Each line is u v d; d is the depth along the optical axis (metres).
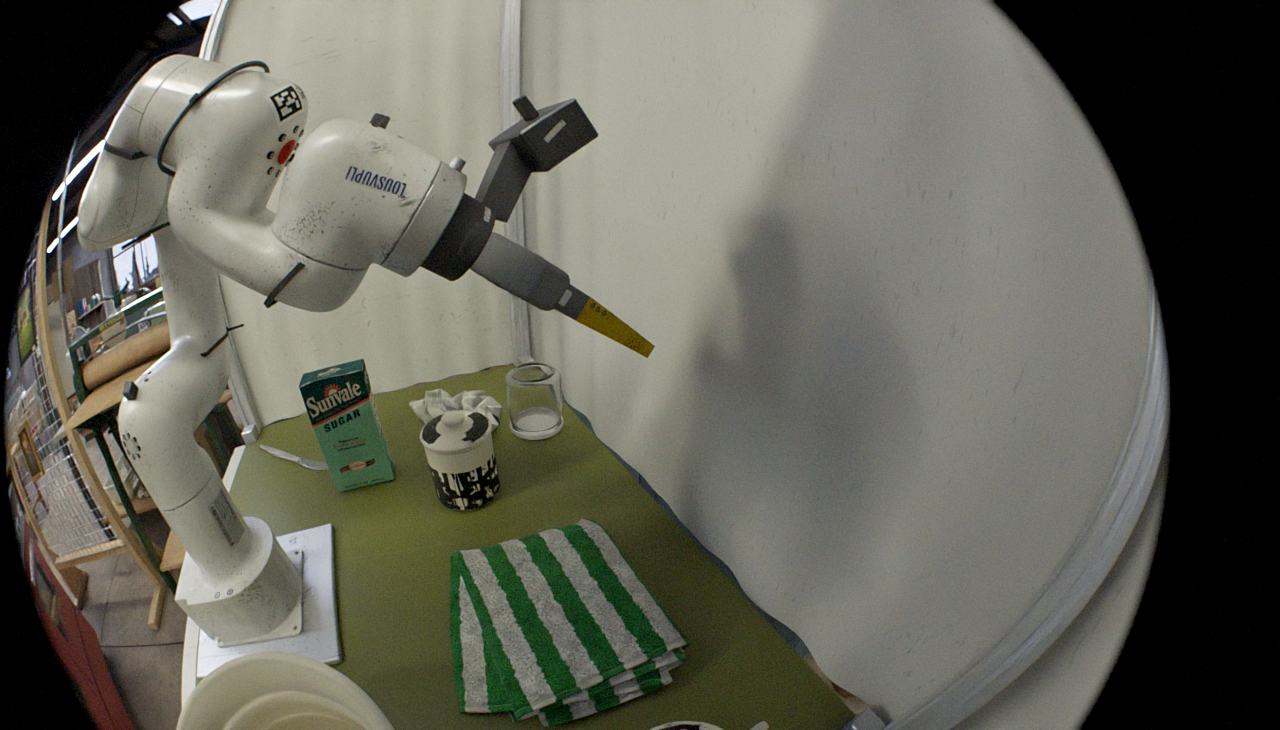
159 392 0.204
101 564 0.886
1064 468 0.107
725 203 0.299
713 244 0.328
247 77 0.114
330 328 0.670
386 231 0.195
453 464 0.457
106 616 0.671
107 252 3.350
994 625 0.147
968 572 0.173
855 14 0.118
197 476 0.242
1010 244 0.114
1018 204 0.098
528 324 0.851
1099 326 0.071
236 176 0.144
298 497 0.508
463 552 0.402
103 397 0.506
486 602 0.355
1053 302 0.097
